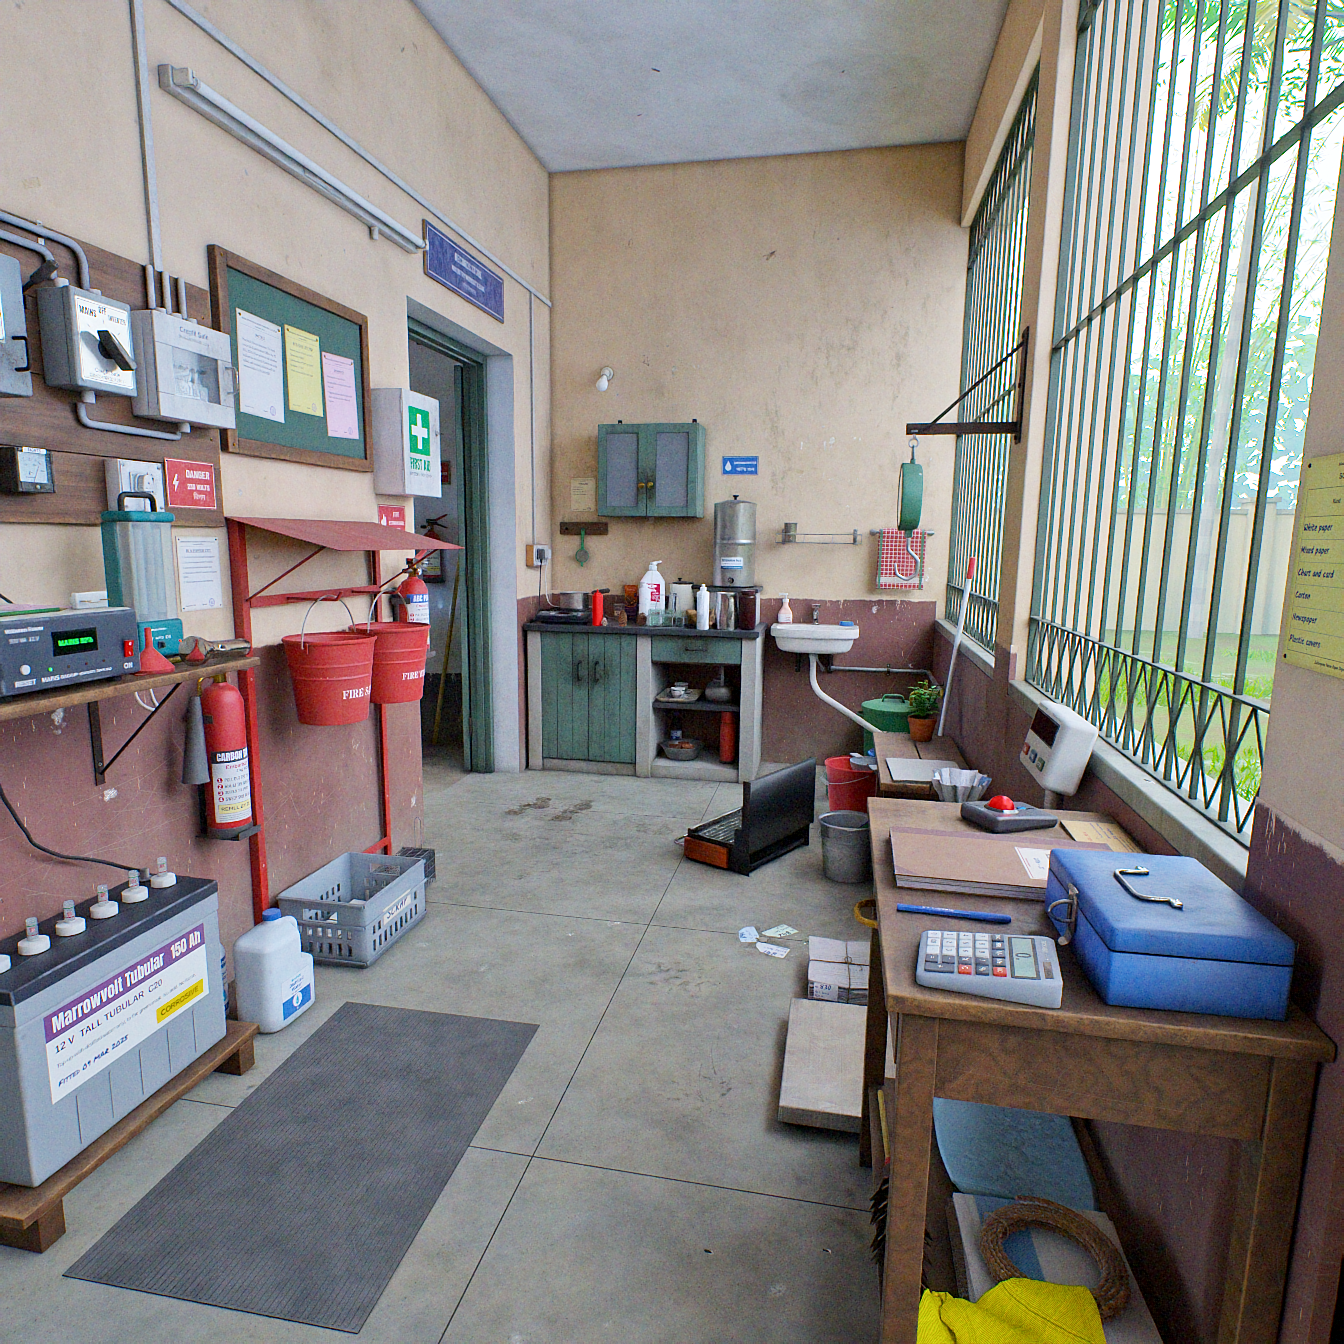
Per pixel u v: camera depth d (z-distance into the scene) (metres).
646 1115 1.896
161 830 2.162
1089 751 1.700
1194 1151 1.181
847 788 3.773
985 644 3.374
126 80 1.960
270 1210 1.614
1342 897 0.869
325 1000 2.348
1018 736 2.418
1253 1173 0.931
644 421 4.762
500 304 4.067
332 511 2.826
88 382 1.777
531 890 3.095
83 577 1.907
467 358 4.155
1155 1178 1.311
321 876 2.750
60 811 1.876
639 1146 1.799
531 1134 1.831
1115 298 1.894
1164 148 1.634
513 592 4.478
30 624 1.400
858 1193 1.676
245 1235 1.555
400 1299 1.432
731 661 4.379
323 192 2.670
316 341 2.671
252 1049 2.051
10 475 1.674
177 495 2.137
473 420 4.320
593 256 4.681
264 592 2.510
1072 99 2.329
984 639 3.378
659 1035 2.201
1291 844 0.969
